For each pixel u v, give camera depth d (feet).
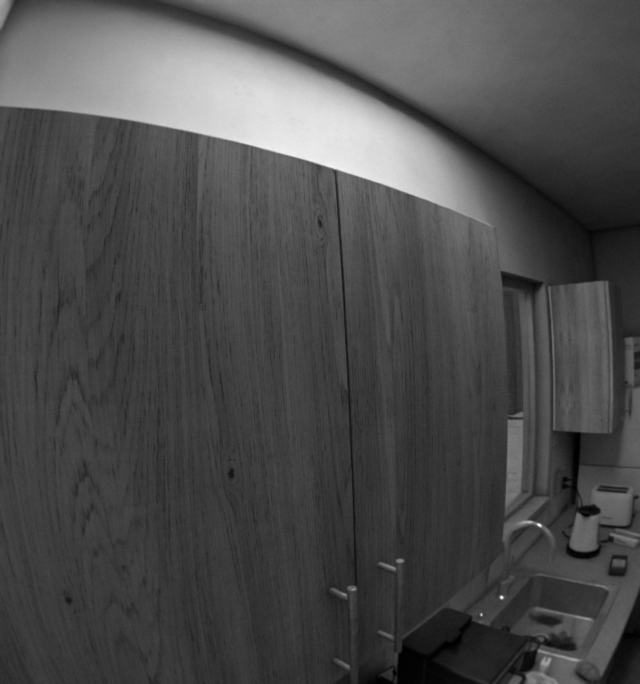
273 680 1.418
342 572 1.685
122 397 1.148
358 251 1.802
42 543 0.951
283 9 2.478
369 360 1.821
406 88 3.656
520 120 4.126
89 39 1.918
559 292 6.162
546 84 3.295
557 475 6.469
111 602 1.059
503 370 2.698
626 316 8.443
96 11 1.914
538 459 6.385
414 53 3.062
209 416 1.329
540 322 6.330
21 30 1.610
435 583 2.159
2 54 1.566
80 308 1.074
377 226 1.892
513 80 3.327
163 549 1.193
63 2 1.750
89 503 1.058
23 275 0.965
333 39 2.886
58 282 1.032
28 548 0.921
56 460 1.008
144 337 1.199
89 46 1.926
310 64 3.099
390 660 3.530
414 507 2.016
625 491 5.818
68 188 1.041
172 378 1.253
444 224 2.275
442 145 4.354
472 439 2.399
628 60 2.525
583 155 4.839
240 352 1.414
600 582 4.327
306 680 1.529
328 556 1.636
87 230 1.085
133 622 1.094
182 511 1.247
